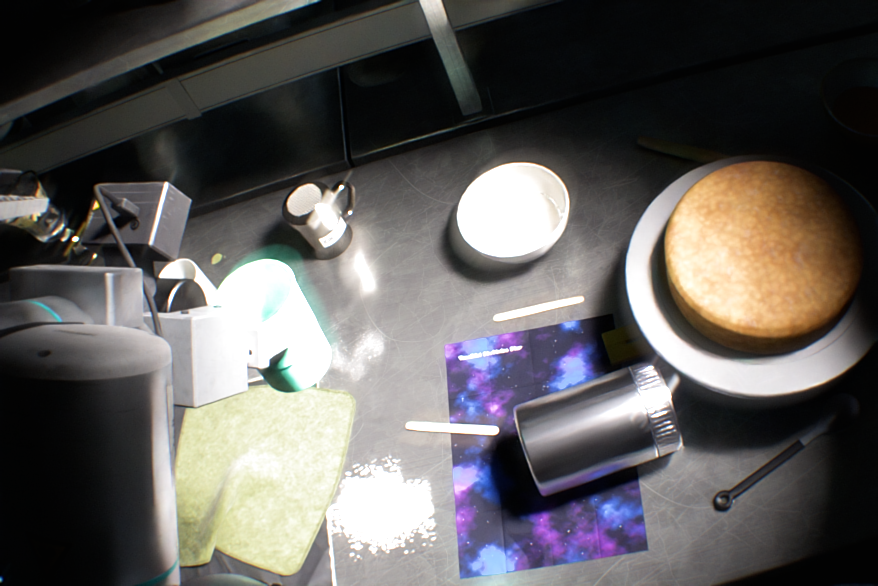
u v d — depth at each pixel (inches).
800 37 50.45
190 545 44.33
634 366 39.53
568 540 39.88
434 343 46.71
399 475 43.61
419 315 47.77
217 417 47.77
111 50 38.50
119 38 38.79
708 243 38.02
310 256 51.58
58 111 65.51
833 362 36.05
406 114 55.08
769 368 36.75
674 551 38.35
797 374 36.26
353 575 41.64
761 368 36.85
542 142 51.31
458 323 46.93
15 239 59.63
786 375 36.38
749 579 37.29
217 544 44.06
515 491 41.70
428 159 52.83
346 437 45.26
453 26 48.05
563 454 38.14
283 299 32.80
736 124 48.53
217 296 31.06
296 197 48.92
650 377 38.40
